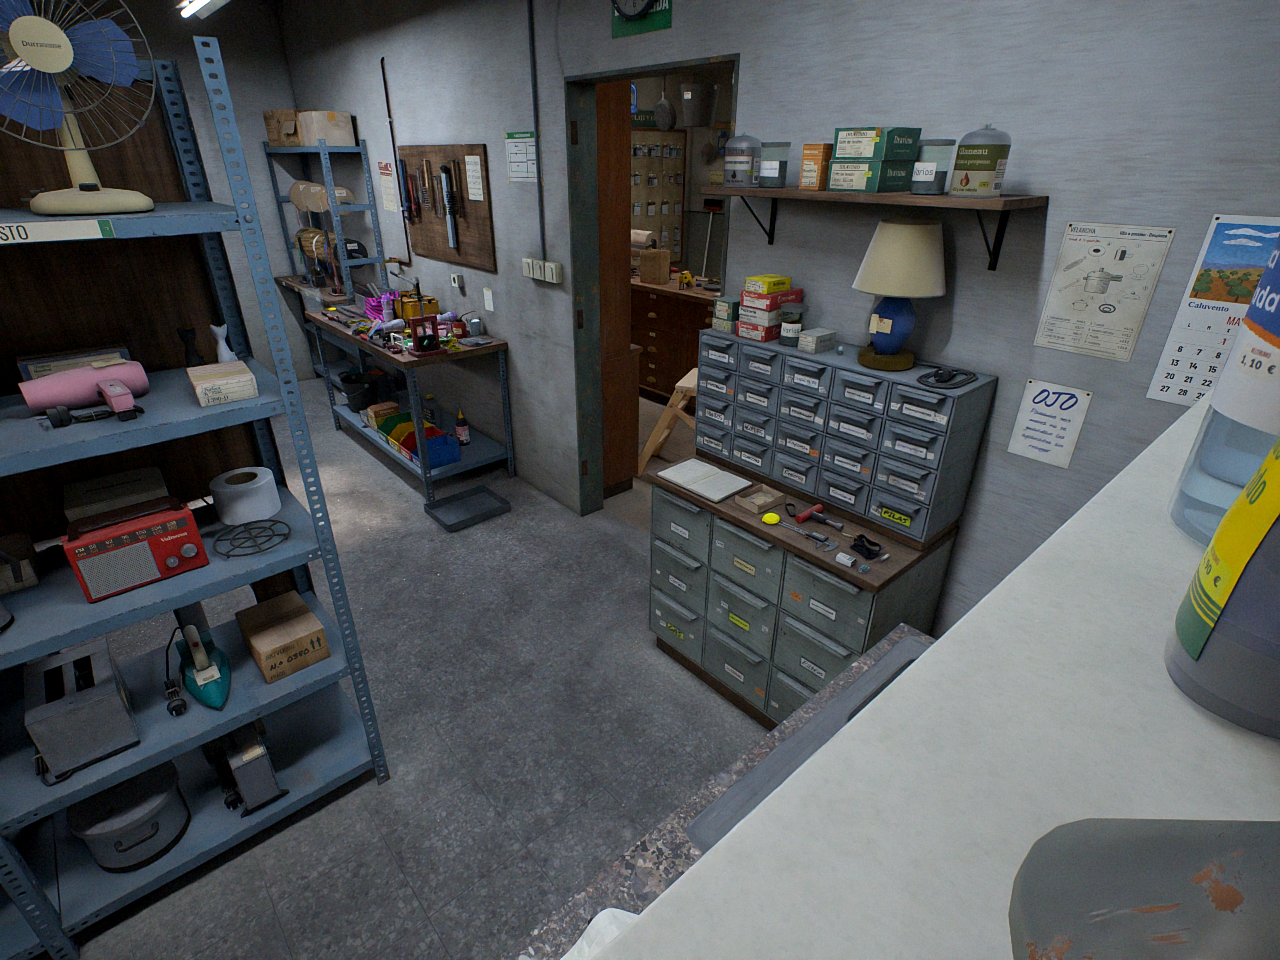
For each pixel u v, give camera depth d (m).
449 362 4.339
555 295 3.203
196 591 1.517
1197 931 0.123
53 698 1.655
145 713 1.694
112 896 1.647
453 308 4.066
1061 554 0.296
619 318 3.418
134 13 4.329
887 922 0.153
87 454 1.294
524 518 3.611
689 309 4.719
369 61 3.956
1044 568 0.286
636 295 5.103
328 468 4.181
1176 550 0.299
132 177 1.563
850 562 1.759
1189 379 1.458
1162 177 1.395
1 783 1.503
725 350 2.157
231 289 1.739
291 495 1.927
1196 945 0.122
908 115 1.742
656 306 4.969
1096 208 1.496
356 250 4.646
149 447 1.772
